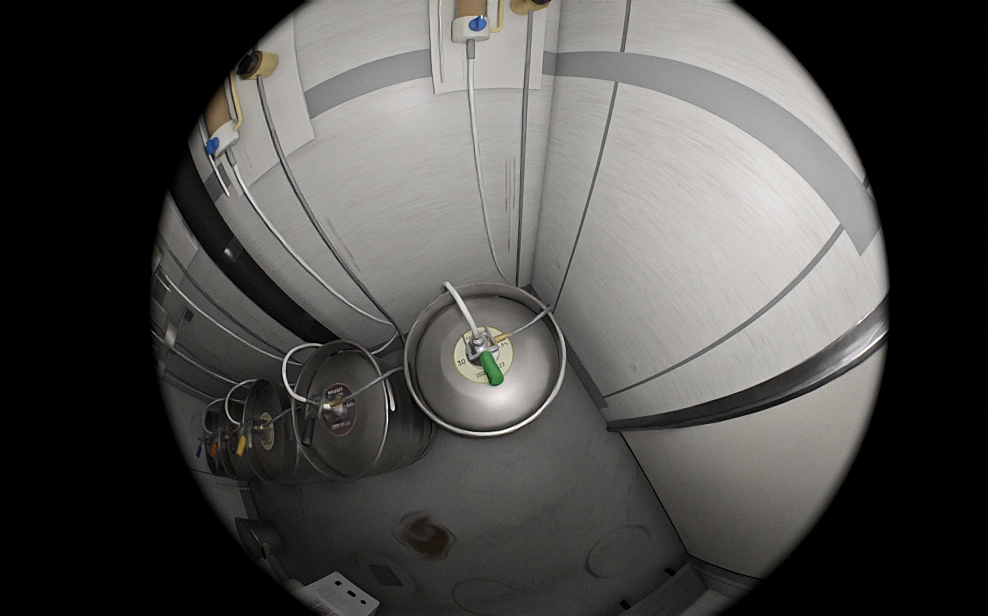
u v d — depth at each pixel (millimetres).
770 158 68
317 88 93
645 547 334
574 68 215
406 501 467
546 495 530
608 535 407
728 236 168
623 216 331
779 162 59
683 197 209
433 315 558
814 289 63
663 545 316
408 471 541
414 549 338
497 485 549
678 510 342
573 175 398
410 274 551
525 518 475
